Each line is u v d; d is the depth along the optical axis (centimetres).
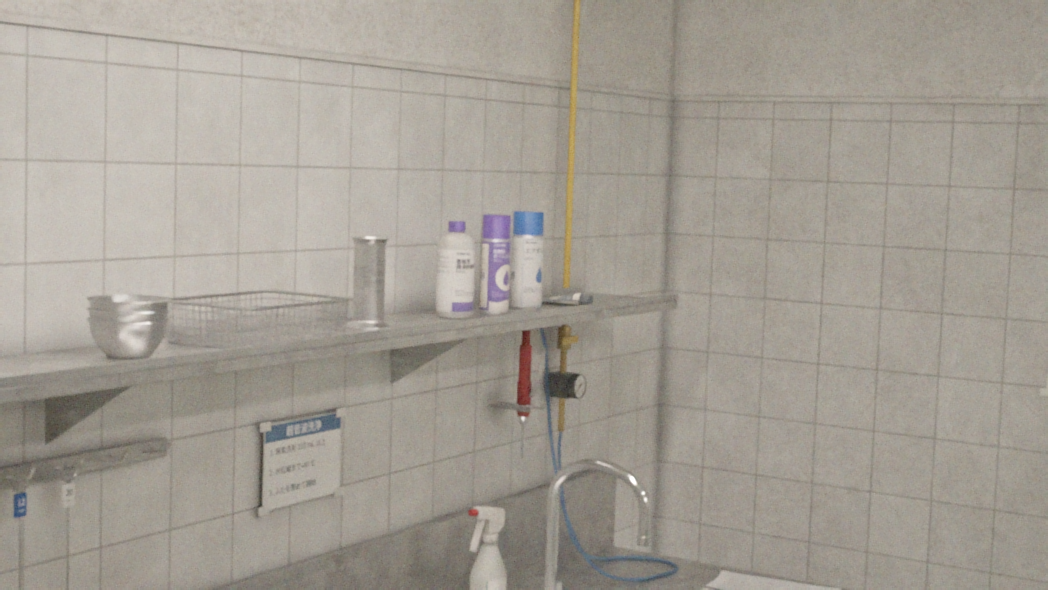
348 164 284.3
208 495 258.8
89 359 218.8
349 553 288.7
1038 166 348.5
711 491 396.1
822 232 376.5
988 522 358.7
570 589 340.1
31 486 226.4
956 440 361.7
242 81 258.4
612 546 379.5
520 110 333.6
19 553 219.1
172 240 247.2
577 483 361.9
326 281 281.3
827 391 378.0
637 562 365.2
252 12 259.2
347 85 282.3
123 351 219.5
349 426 290.4
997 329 355.3
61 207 227.3
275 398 271.6
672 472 401.8
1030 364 351.7
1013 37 349.9
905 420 368.0
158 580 250.3
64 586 233.3
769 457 387.1
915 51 362.0
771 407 386.1
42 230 224.6
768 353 385.7
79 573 235.7
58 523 231.4
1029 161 349.5
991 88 353.1
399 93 296.0
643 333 391.4
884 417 370.7
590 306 315.7
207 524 259.1
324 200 279.1
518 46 331.0
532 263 313.1
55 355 221.7
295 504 278.5
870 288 370.8
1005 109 351.7
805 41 376.2
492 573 308.9
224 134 255.6
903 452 368.7
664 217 396.7
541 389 350.0
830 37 372.8
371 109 288.9
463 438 324.0
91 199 232.1
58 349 228.9
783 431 384.7
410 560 305.9
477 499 330.5
